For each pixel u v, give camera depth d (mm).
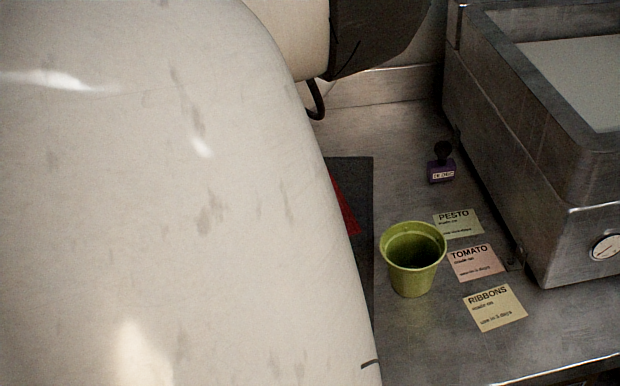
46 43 53
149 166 58
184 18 66
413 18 155
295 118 85
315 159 90
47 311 51
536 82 657
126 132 57
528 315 685
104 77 56
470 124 896
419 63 1072
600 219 621
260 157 72
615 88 774
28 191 51
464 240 792
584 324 677
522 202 719
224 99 68
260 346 68
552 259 655
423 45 1056
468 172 926
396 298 702
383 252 657
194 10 69
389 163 941
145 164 58
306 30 140
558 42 901
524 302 703
